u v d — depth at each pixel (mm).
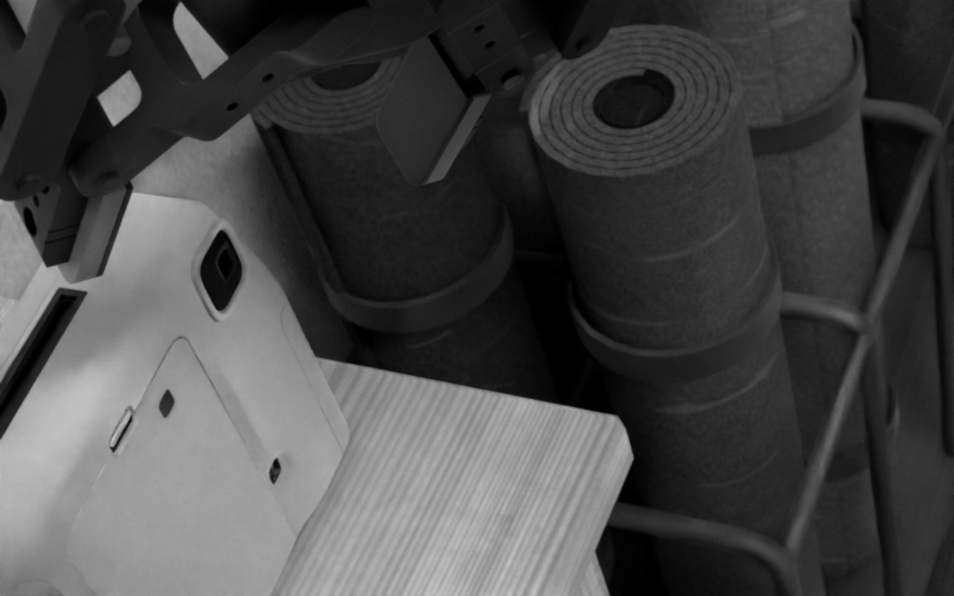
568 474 570
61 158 351
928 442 1456
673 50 914
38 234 389
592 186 871
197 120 354
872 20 1415
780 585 1017
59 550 453
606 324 962
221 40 350
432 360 1058
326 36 346
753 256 938
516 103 1105
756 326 960
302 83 959
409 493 578
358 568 564
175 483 499
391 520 573
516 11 418
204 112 353
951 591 1410
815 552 1170
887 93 1461
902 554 1398
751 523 1082
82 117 364
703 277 918
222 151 1092
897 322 1536
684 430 1009
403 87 440
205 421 509
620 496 1424
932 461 1444
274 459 548
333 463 576
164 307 483
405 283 1007
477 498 571
